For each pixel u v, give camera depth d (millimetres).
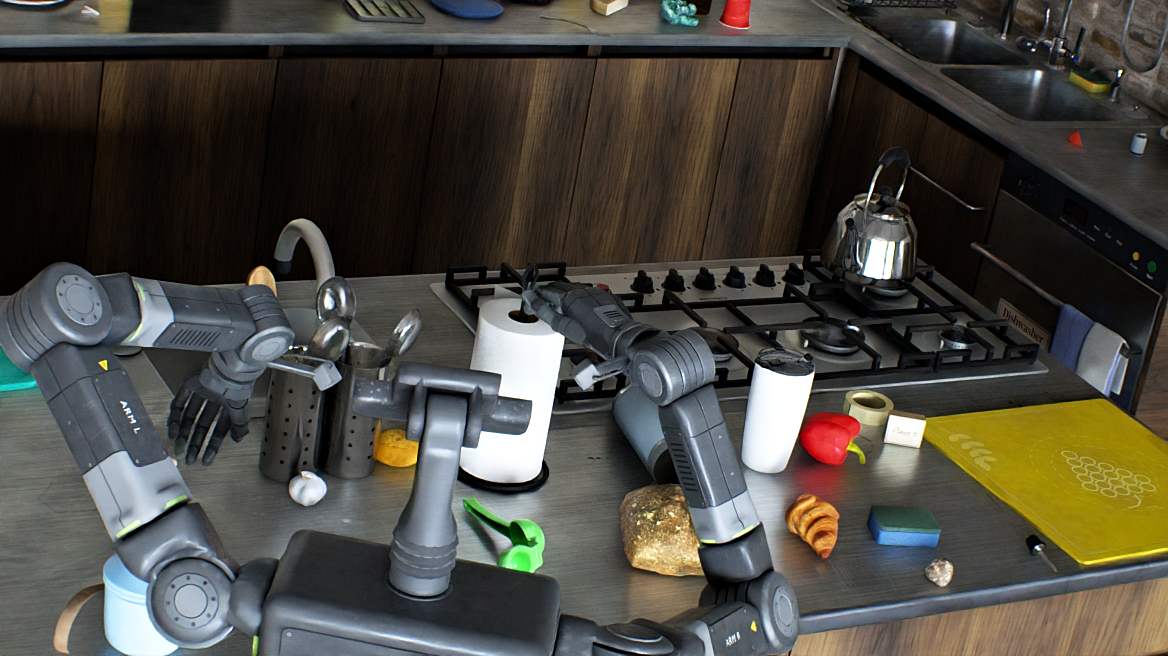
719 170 5885
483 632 2254
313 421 3200
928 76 5673
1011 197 5377
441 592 2301
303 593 2259
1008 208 5389
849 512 3444
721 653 2493
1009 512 3534
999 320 4112
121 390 2371
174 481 2366
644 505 3200
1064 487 3635
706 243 5968
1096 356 5054
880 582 3264
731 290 4133
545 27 5483
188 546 2324
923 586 3275
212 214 5248
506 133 5532
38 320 2344
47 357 2360
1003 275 5419
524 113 5531
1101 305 5124
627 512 3225
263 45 5183
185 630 2315
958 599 3274
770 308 4089
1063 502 3585
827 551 3292
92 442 2347
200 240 5262
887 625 3256
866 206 4093
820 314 4008
